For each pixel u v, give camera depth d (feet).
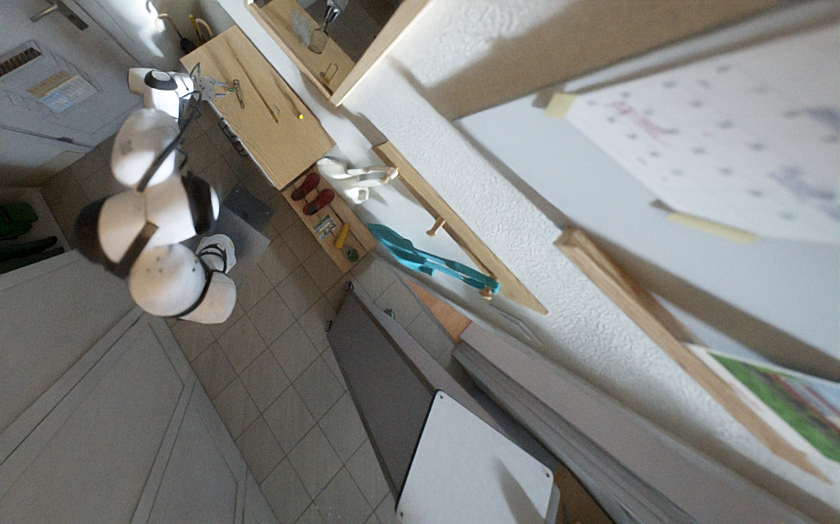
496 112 1.074
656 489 2.661
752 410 0.913
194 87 2.208
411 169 1.909
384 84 1.603
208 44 3.167
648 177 0.805
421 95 1.402
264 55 3.185
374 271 5.372
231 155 5.953
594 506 3.410
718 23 0.577
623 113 0.756
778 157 0.606
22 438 2.379
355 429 4.677
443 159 1.586
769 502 1.253
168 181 1.059
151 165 0.968
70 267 3.978
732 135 0.634
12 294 3.062
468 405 2.772
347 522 4.361
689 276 0.895
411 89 1.436
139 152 0.955
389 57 1.423
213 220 1.114
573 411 3.364
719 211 0.733
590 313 1.405
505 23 0.880
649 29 0.650
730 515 2.391
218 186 5.759
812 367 0.810
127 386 3.542
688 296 0.938
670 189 0.783
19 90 3.563
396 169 2.040
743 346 0.909
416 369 2.828
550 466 3.623
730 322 0.891
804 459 0.886
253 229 2.834
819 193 0.598
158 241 0.989
